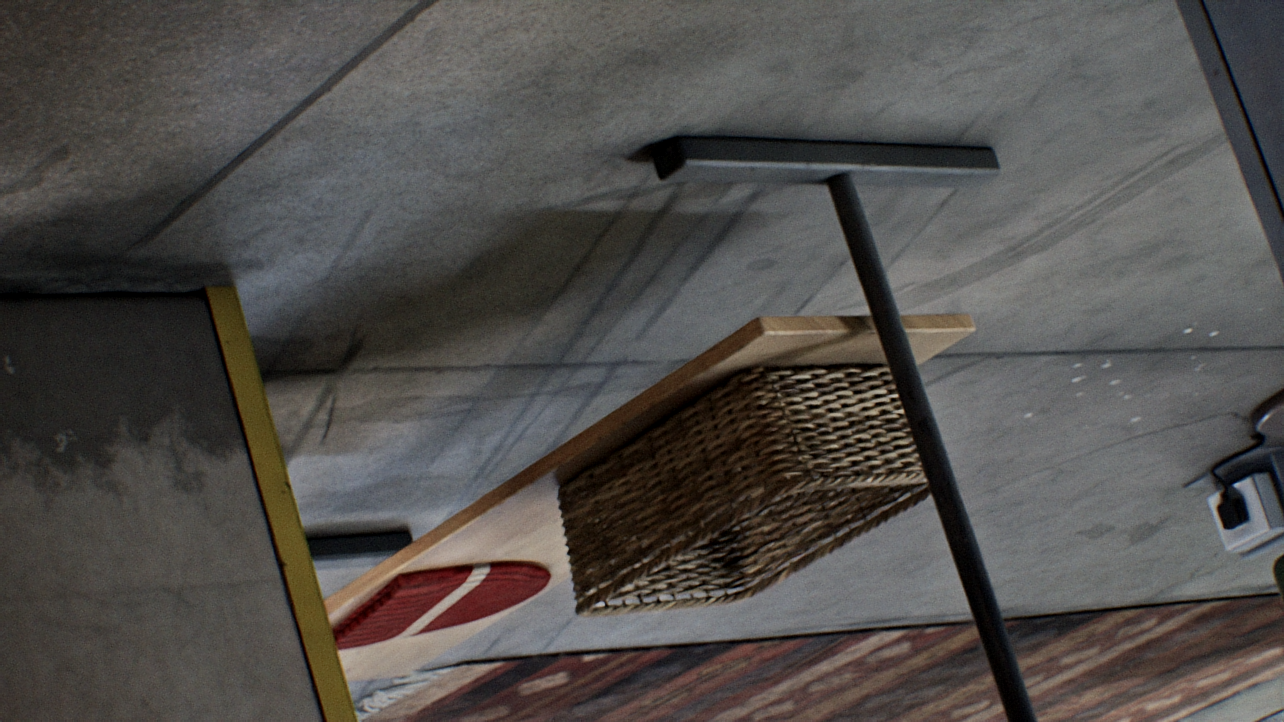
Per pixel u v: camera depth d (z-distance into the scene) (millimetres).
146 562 2819
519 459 3789
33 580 2739
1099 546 5171
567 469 3220
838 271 3482
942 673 5762
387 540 3902
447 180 2915
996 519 4782
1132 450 4631
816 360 3120
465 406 3543
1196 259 3832
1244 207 3694
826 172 3092
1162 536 5243
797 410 3075
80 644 2742
